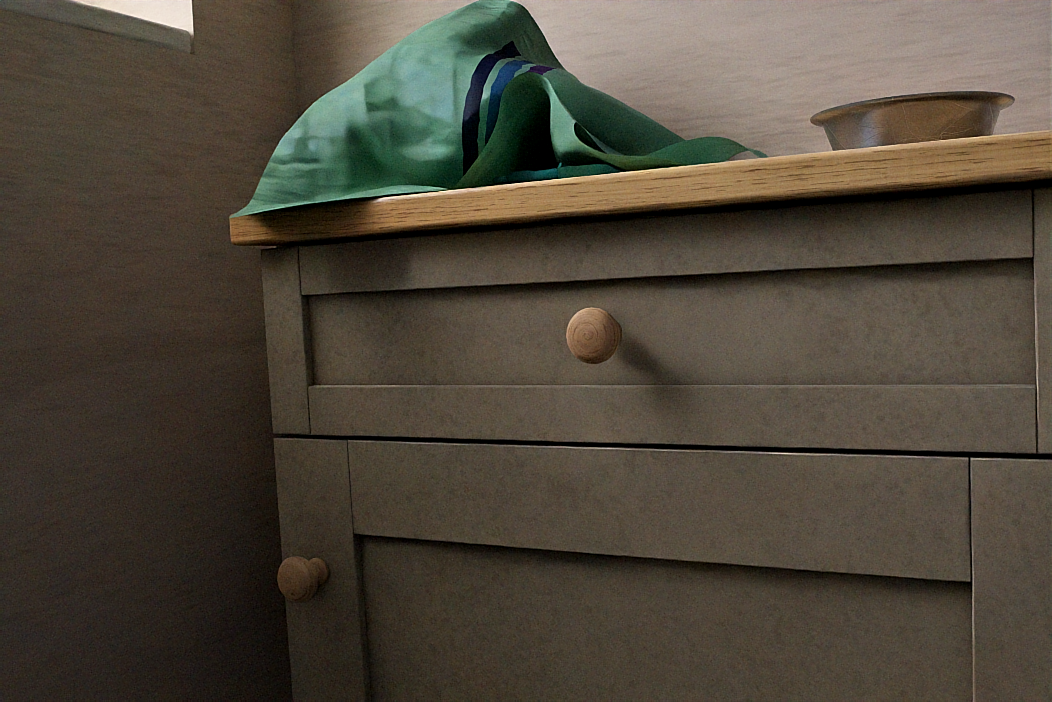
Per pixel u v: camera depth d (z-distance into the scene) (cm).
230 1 99.7
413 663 71.8
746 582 60.1
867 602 57.0
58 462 80.9
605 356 59.2
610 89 92.4
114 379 86.2
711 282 59.6
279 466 74.8
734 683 61.0
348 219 67.7
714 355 59.9
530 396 64.8
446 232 68.9
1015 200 51.1
